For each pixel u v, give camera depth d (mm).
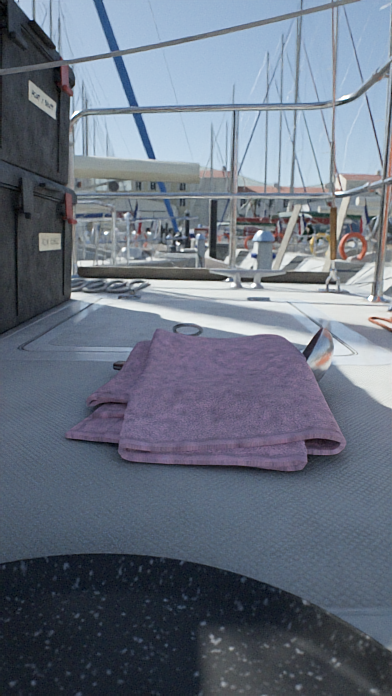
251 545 242
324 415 356
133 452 335
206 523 261
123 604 194
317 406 365
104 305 1089
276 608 186
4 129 763
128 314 966
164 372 440
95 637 177
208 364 461
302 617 180
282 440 332
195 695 153
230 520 264
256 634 179
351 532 253
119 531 253
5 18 722
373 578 217
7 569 202
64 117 1060
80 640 175
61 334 761
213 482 306
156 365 452
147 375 426
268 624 183
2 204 720
